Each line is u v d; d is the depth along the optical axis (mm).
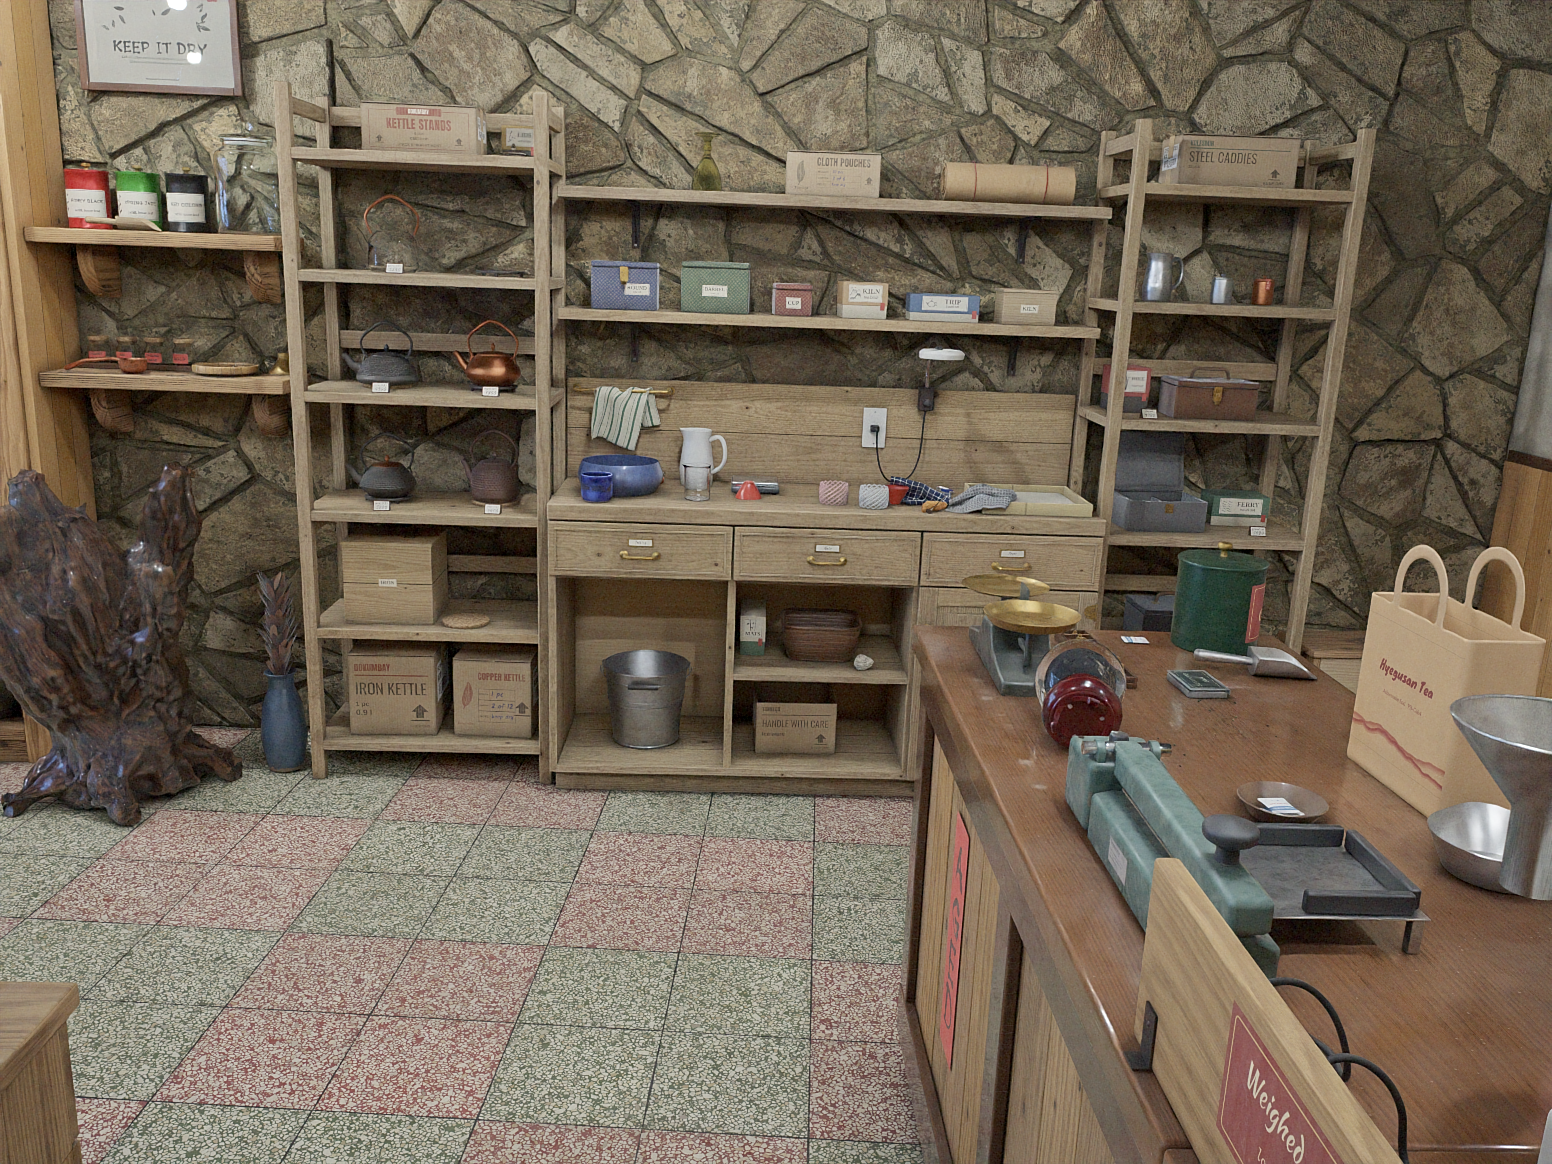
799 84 3657
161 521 3509
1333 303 3497
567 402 3815
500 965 2787
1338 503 4017
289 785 3665
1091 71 3650
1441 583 1518
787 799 3701
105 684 3464
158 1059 2425
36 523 3372
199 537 3902
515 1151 2215
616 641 4016
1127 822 1347
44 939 2820
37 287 3503
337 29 3579
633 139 3666
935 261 3795
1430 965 1205
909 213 3722
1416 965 1204
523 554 3963
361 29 3585
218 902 3005
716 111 3648
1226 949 899
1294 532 3753
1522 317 3879
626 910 3041
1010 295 3618
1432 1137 962
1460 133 3740
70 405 3696
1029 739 1744
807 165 3502
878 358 3848
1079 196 3760
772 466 3883
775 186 3709
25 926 2870
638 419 3769
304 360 3433
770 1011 2656
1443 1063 1054
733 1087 2408
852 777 3691
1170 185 3377
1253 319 3854
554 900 3075
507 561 3918
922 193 3738
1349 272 3446
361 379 3562
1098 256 3737
